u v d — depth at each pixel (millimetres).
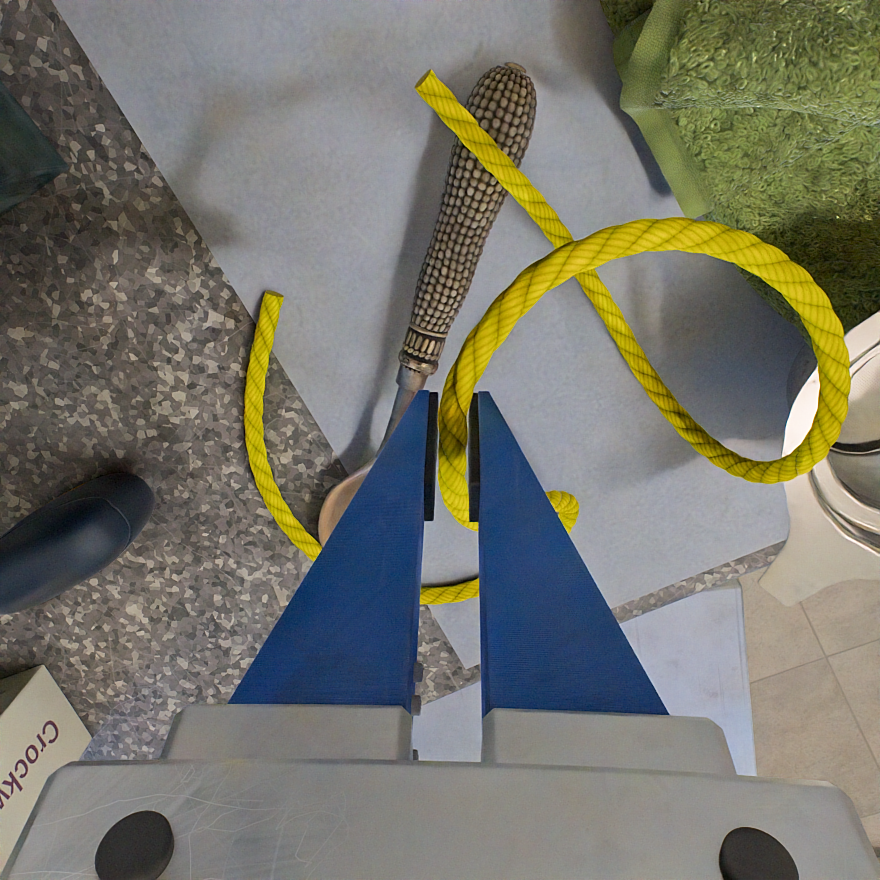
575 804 77
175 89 257
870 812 1508
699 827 75
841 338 187
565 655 114
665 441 294
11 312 287
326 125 259
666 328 279
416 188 265
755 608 1370
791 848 74
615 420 291
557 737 99
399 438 162
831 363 190
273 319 276
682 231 166
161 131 261
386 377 288
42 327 288
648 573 313
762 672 1414
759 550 311
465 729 577
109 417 300
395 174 263
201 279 280
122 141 265
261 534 315
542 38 248
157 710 347
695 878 72
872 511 250
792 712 1441
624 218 266
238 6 248
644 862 73
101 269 280
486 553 132
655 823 75
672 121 241
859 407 286
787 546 244
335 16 248
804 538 242
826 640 1387
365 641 116
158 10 250
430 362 266
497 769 79
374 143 260
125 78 256
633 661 113
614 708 107
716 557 310
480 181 243
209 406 297
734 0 207
